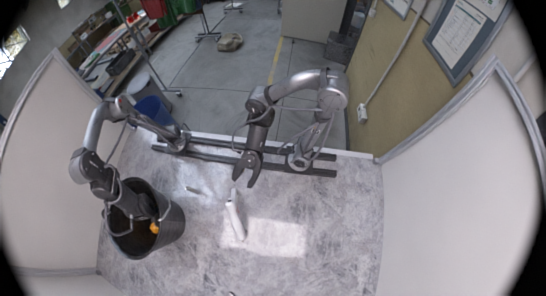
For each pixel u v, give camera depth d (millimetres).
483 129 185
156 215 410
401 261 417
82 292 235
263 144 535
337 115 1838
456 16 236
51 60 232
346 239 612
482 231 134
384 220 626
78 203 469
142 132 879
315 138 500
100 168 237
